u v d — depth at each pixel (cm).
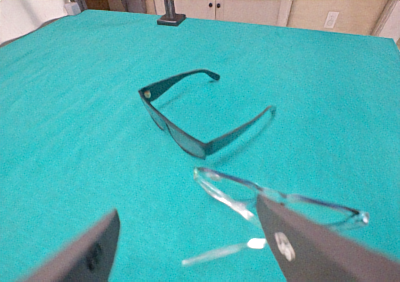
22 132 29.7
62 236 20.0
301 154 25.4
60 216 21.4
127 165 25.3
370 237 19.0
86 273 6.3
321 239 5.9
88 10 64.6
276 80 35.8
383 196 21.5
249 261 18.1
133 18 58.2
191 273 17.7
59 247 19.4
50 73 40.3
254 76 36.8
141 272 17.9
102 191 23.1
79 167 25.3
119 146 27.3
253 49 43.5
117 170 24.9
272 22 140.8
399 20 130.1
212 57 41.8
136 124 29.9
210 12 149.8
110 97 34.4
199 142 21.3
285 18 135.8
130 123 30.1
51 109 32.9
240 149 26.3
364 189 22.1
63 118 31.4
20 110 33.1
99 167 25.2
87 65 41.7
